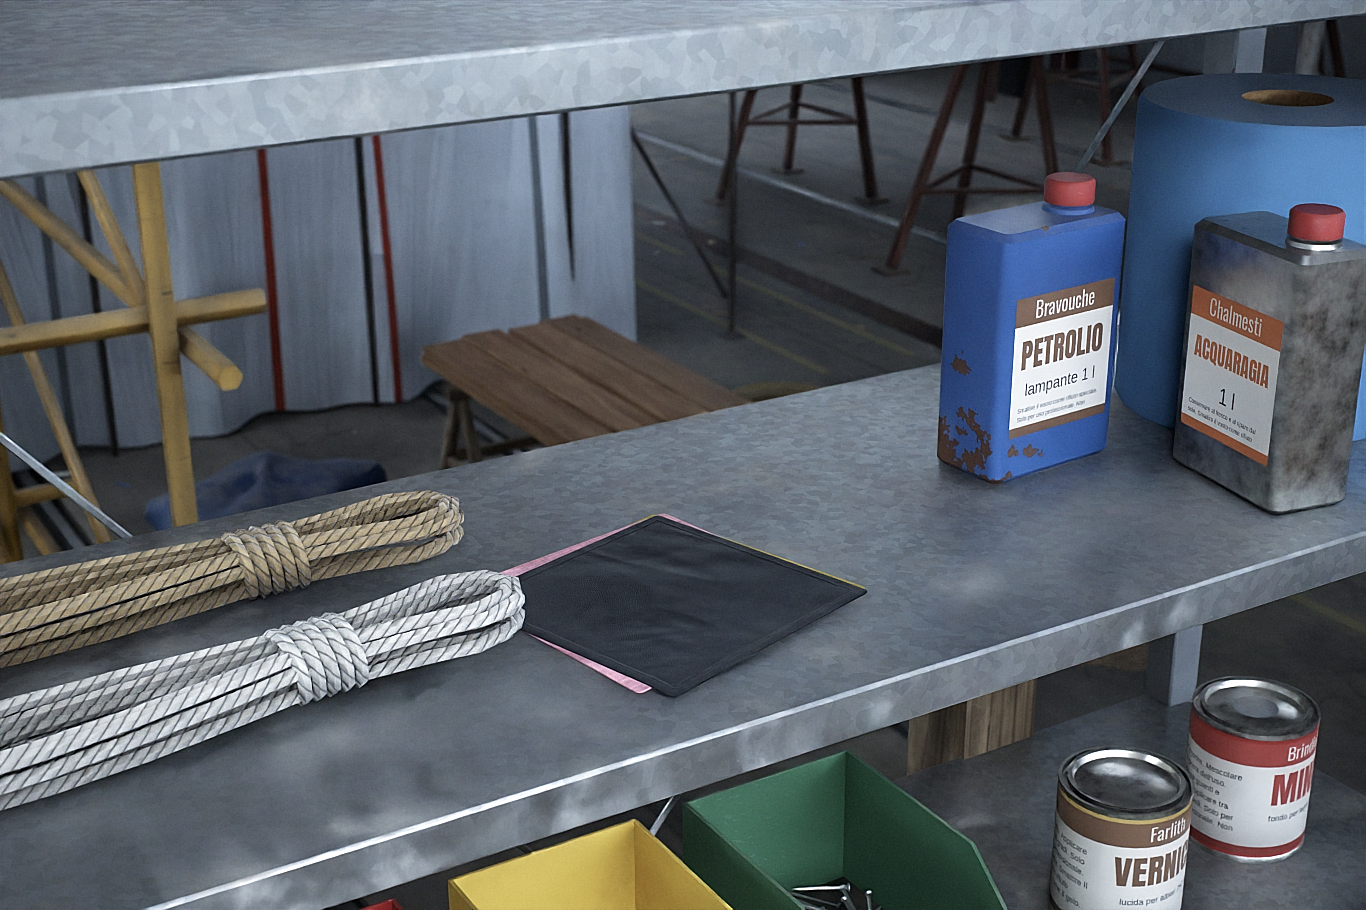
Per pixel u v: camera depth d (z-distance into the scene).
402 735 0.978
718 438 1.374
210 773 0.944
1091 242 1.264
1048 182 1.274
